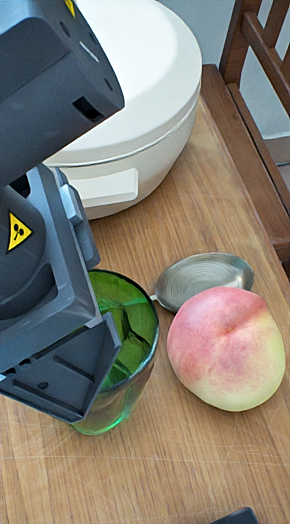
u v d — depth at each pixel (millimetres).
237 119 1110
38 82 213
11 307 305
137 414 462
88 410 368
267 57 1020
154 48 524
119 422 458
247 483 435
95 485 431
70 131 232
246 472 439
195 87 522
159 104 497
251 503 427
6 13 200
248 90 1478
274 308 520
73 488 429
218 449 448
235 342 417
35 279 301
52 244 303
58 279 292
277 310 519
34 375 333
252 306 431
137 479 434
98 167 494
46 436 450
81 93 217
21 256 292
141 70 507
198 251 552
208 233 564
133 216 573
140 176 524
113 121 482
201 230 566
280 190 1041
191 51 540
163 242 556
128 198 493
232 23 1119
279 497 430
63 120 225
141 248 552
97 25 535
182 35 547
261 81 1466
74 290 286
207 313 428
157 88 499
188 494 429
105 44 521
